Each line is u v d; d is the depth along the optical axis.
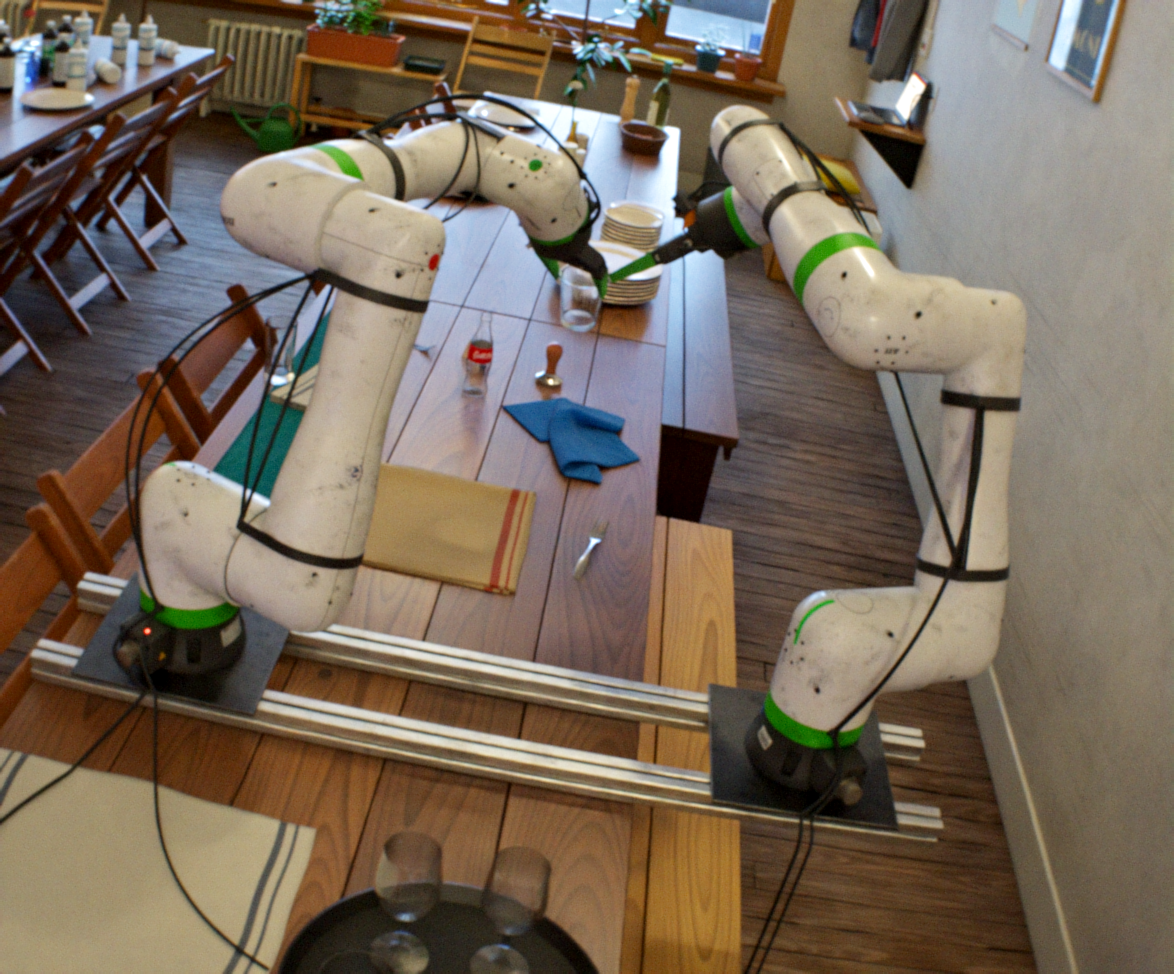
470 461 2.356
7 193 3.301
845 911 2.558
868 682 1.576
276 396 2.415
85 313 4.416
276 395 2.414
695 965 1.799
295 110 6.494
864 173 6.391
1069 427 3.024
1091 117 3.180
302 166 1.458
